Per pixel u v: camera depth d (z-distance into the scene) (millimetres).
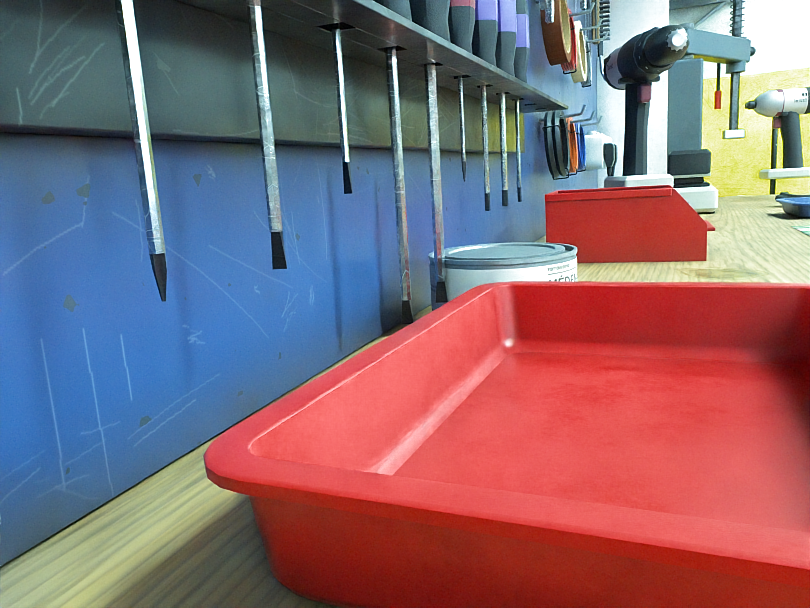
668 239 676
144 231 237
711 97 3759
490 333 356
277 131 291
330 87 337
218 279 276
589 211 696
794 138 1502
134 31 176
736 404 268
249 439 167
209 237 271
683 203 665
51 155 201
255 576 177
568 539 118
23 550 194
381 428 232
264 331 308
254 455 157
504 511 124
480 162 659
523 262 400
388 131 407
